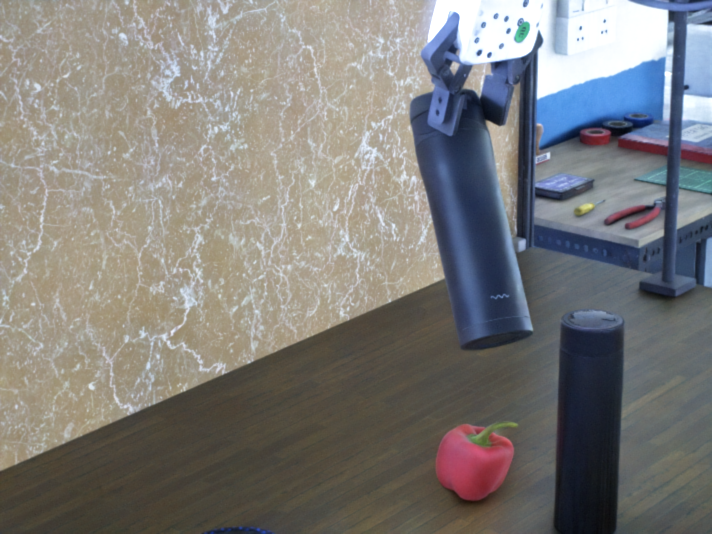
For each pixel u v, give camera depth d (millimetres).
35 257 2023
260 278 2332
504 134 2703
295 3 2278
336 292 2462
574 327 1807
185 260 2215
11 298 2007
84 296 2094
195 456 2078
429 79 2530
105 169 2079
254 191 2289
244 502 1965
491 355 2366
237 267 2292
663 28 3978
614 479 1861
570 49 3645
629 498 1967
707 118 7121
